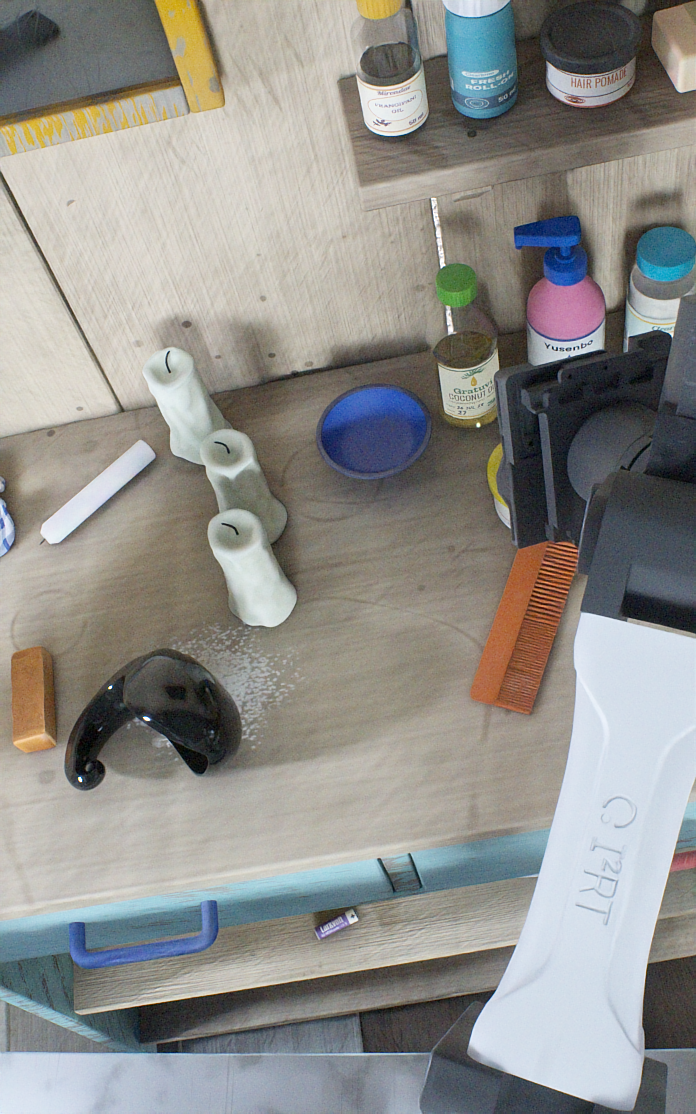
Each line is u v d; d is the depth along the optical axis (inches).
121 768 37.97
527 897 53.37
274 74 33.85
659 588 18.17
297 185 37.42
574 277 37.17
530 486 25.16
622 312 43.85
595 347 39.58
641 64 32.28
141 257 39.19
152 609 40.74
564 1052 17.39
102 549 42.33
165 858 36.23
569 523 24.70
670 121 31.00
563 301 38.06
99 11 30.32
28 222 37.37
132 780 37.70
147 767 37.84
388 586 39.70
